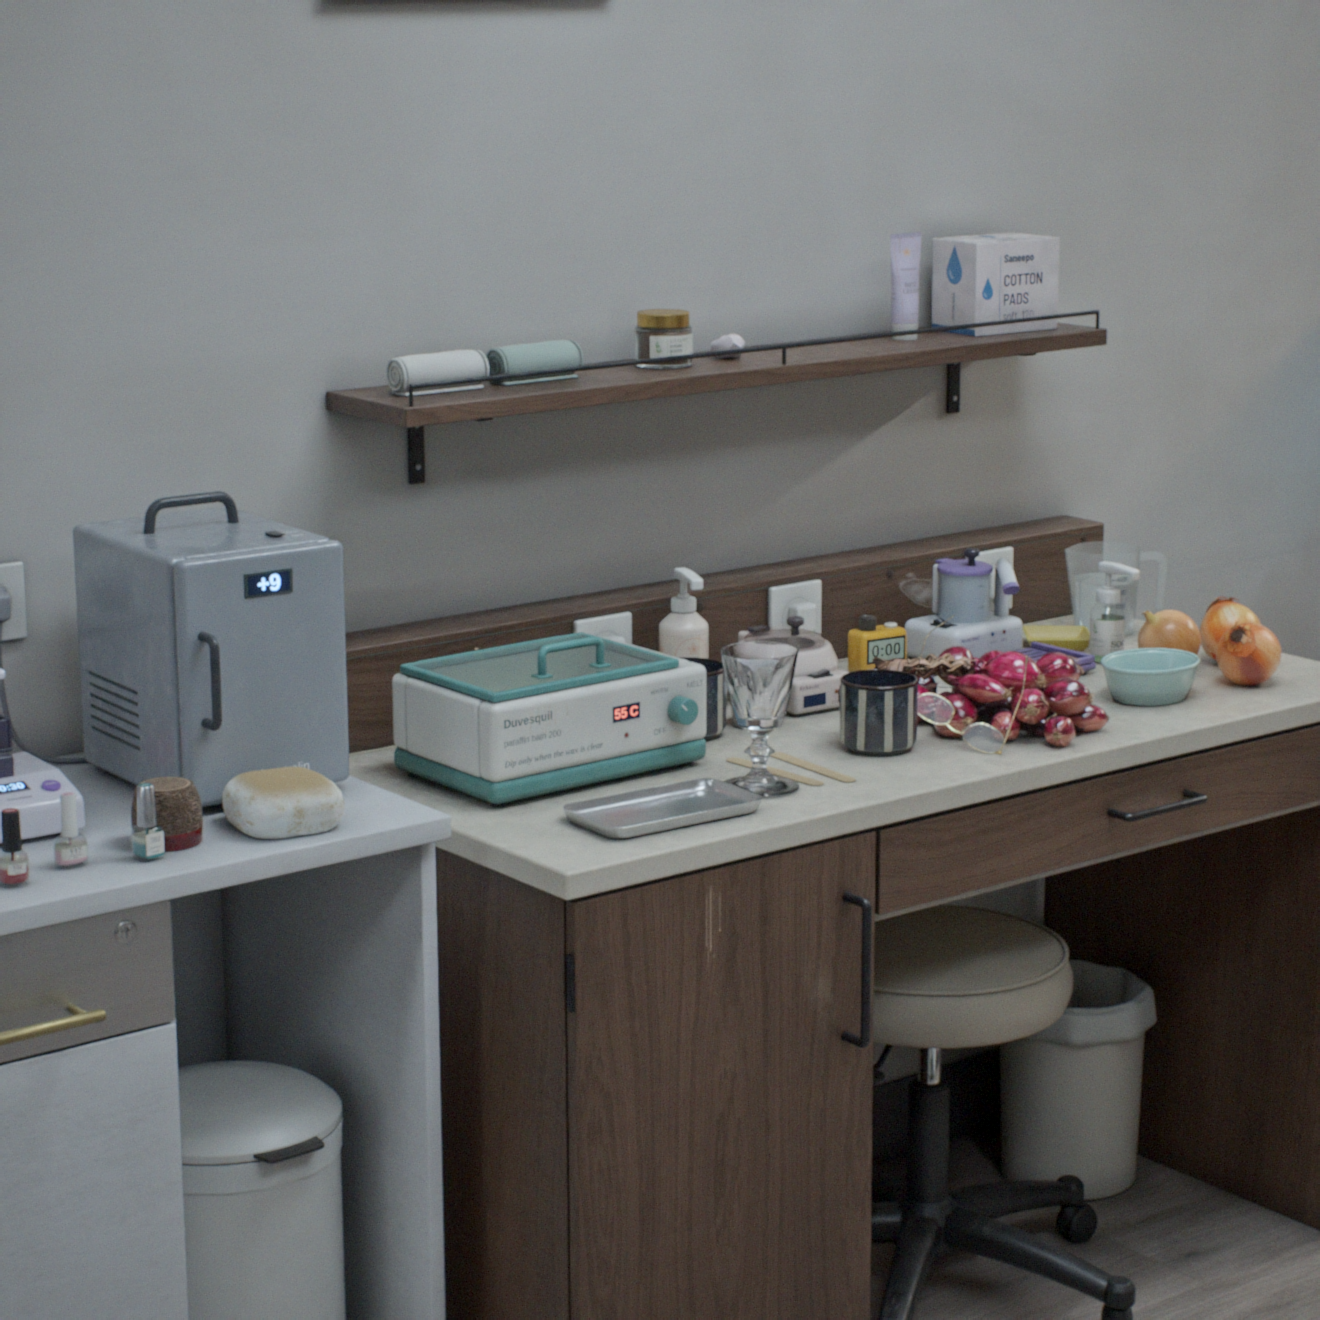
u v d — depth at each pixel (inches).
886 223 154.27
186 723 119.71
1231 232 170.28
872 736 134.96
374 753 136.42
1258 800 144.06
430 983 123.51
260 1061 135.61
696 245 146.96
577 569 146.09
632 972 121.83
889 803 128.89
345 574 137.94
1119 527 169.06
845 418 154.97
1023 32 157.70
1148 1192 162.14
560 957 120.59
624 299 144.87
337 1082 130.27
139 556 120.89
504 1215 126.82
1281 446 176.26
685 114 145.10
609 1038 121.72
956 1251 154.93
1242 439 174.05
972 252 152.32
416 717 130.66
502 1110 125.73
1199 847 160.04
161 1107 115.73
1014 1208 151.48
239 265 131.65
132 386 129.52
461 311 139.22
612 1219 123.59
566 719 128.53
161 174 128.54
